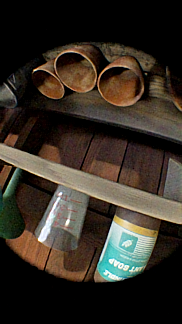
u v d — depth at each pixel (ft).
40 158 0.352
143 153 1.256
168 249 0.810
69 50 0.583
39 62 0.939
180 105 0.835
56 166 0.337
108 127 1.394
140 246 0.384
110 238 0.463
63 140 1.411
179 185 0.641
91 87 0.846
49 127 1.440
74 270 0.952
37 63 0.916
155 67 0.756
